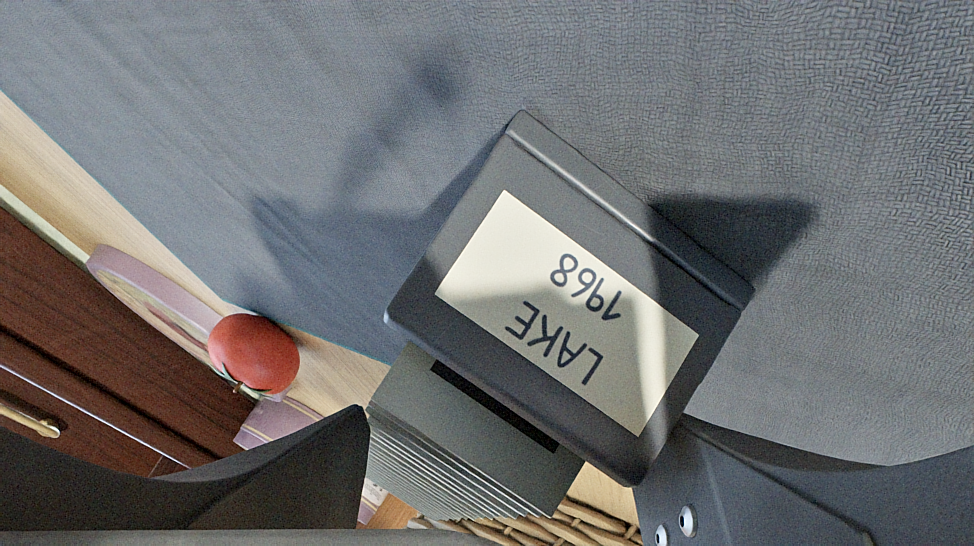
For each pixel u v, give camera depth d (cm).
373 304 22.9
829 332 10.9
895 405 11.6
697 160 9.2
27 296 49.5
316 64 12.2
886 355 10.6
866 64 6.8
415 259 17.6
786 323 11.3
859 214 8.5
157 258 37.0
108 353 56.9
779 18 6.9
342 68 11.9
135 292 43.5
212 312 41.8
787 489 6.9
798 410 13.6
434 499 22.6
